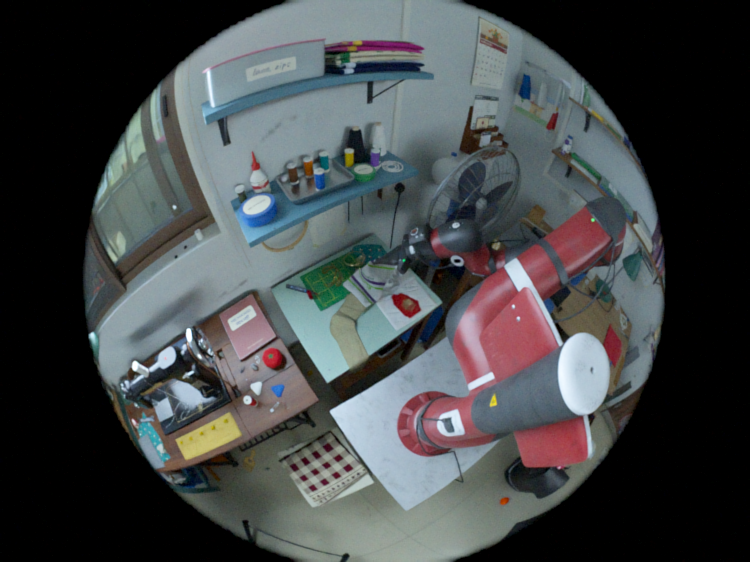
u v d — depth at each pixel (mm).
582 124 692
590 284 978
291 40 341
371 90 585
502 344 319
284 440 1184
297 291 926
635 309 800
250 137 497
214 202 556
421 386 720
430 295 942
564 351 167
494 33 510
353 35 405
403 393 707
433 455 586
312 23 319
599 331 821
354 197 612
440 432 435
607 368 147
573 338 171
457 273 1810
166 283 589
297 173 604
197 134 392
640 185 506
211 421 586
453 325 477
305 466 770
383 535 839
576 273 367
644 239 529
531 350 258
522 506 848
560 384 154
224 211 597
